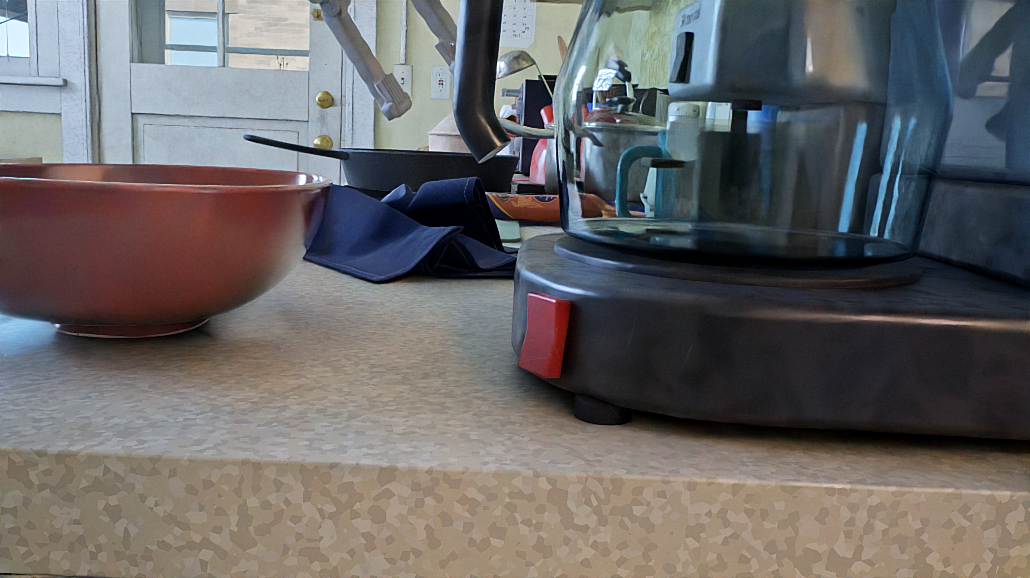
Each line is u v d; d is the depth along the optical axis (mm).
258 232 313
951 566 224
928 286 281
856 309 237
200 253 298
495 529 222
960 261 329
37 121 3210
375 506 221
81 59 3153
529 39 3167
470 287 491
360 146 3208
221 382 284
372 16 3134
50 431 232
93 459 219
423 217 599
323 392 278
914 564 224
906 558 224
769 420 241
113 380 281
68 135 3199
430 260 519
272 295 439
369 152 1122
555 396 286
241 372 297
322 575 224
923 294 263
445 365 319
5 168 382
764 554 223
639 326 247
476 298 457
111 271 288
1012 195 295
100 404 256
